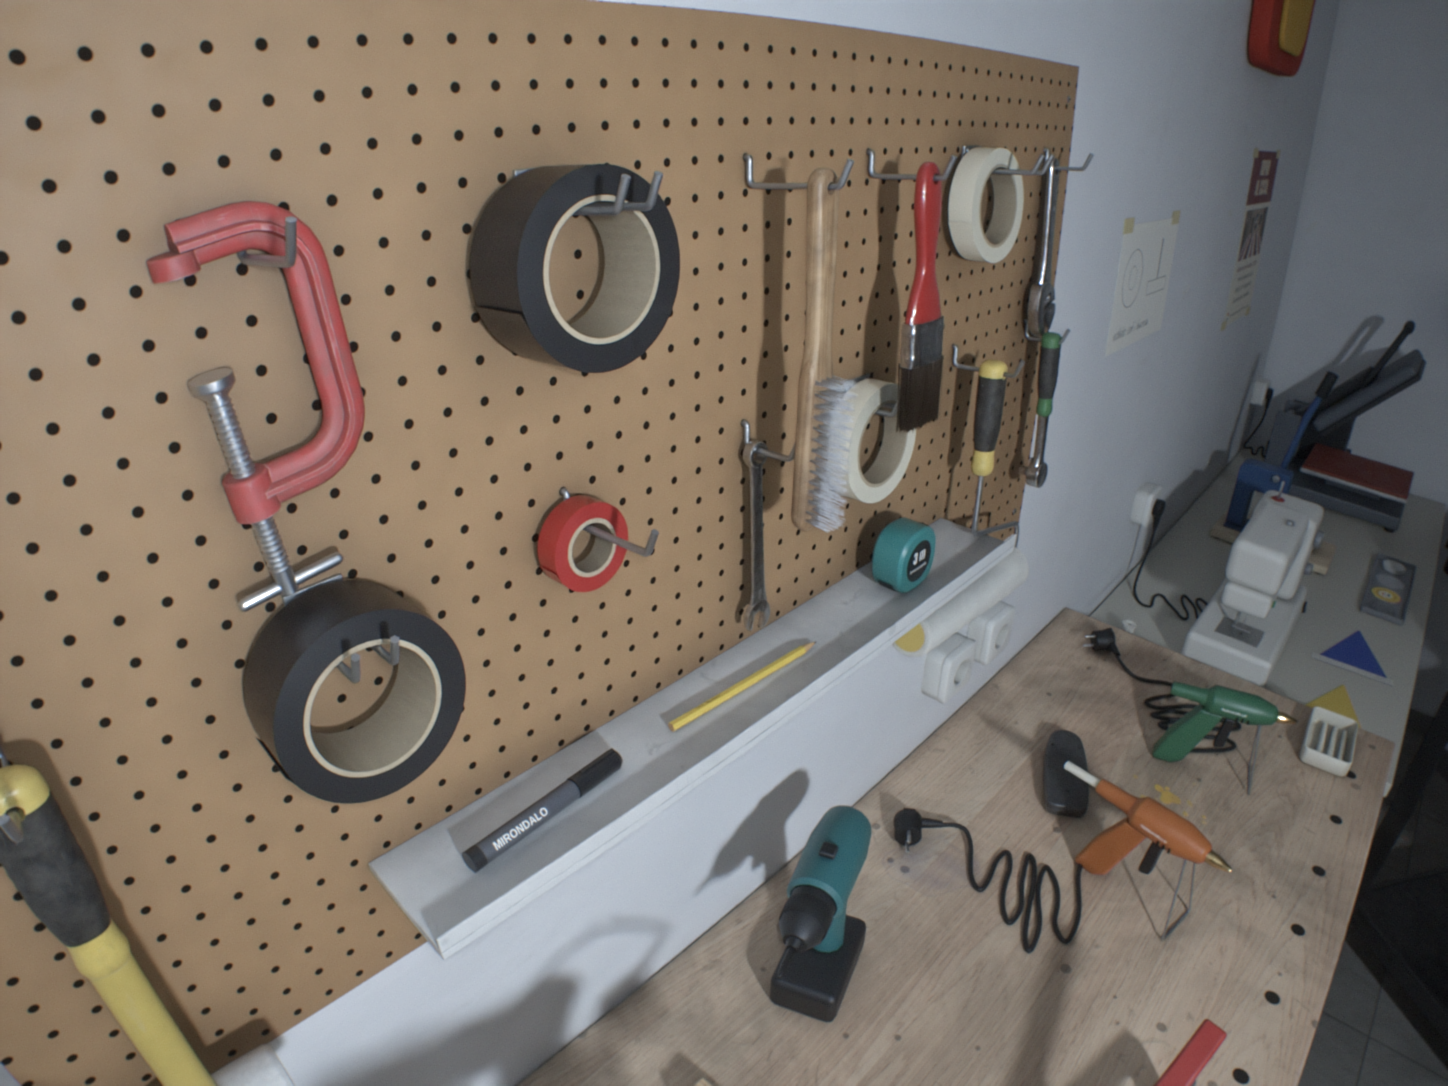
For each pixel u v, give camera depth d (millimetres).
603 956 830
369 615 429
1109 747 1236
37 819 328
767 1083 795
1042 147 912
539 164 475
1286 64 1578
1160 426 1723
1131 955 912
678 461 646
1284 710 1294
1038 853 1060
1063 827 1098
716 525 703
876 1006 873
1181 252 1490
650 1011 869
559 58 459
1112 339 1328
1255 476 1964
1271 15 1402
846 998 883
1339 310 2322
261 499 394
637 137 518
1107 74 1033
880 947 942
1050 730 1275
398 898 520
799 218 655
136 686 396
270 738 410
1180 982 874
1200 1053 660
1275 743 1225
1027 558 1343
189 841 442
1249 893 977
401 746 473
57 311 321
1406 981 1558
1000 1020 850
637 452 611
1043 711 1315
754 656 763
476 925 500
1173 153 1308
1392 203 2119
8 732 353
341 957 551
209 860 455
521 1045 777
